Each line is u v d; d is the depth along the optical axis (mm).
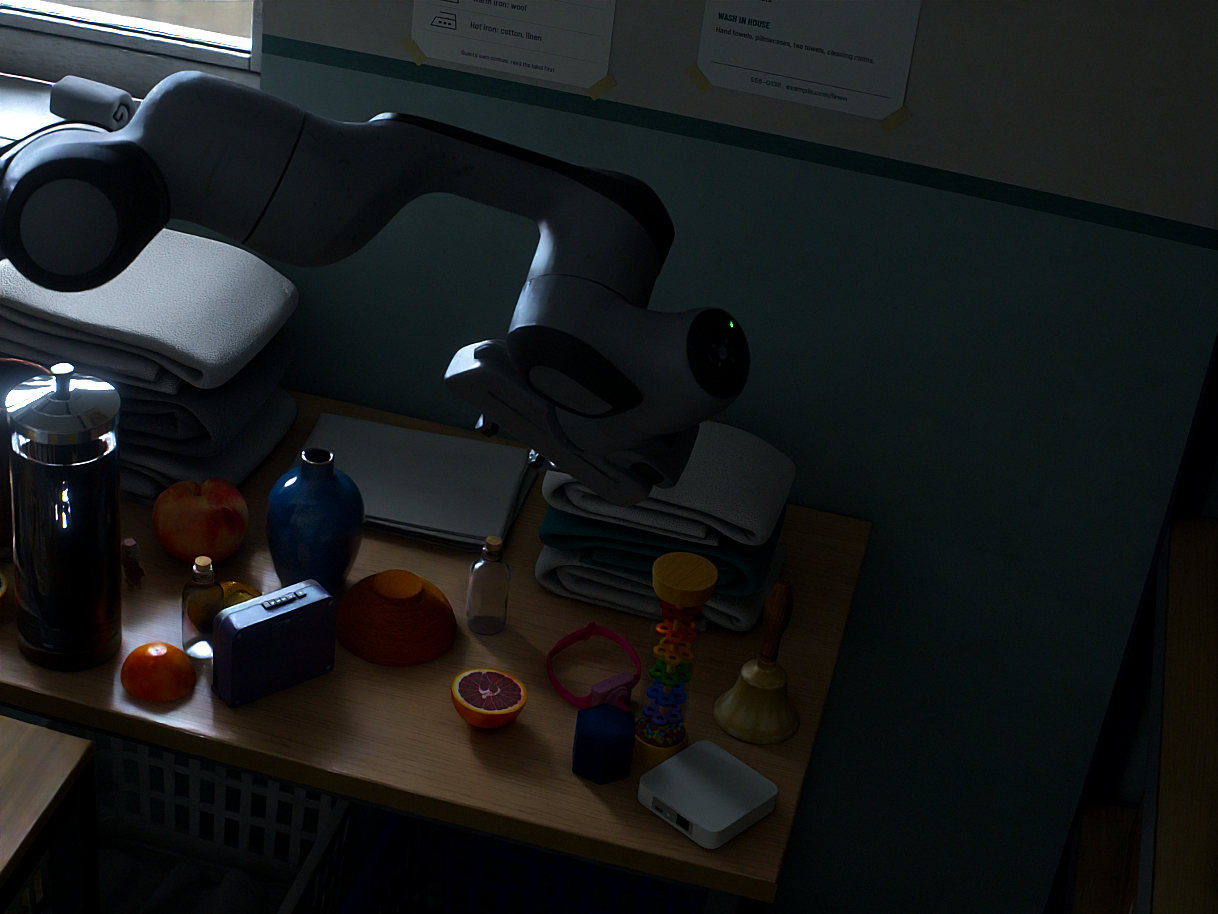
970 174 2173
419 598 2089
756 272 2287
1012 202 2177
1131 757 2474
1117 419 2267
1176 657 2051
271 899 2748
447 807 1926
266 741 1962
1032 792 2532
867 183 2206
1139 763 2475
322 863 2562
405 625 2071
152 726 1967
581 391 1665
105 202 1493
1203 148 2098
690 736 2035
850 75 2151
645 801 1939
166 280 2263
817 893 2689
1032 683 2457
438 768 1958
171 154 1547
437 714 2022
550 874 2781
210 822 2887
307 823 2842
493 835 1979
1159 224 2149
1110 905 2335
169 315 2196
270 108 1573
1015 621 2421
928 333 2273
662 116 2225
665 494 2114
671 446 1802
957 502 2364
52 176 1482
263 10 2274
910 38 2116
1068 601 2392
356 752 1964
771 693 2029
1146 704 2433
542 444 1864
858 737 2554
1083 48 2079
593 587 2187
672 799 1923
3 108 2496
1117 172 2133
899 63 2132
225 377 2184
